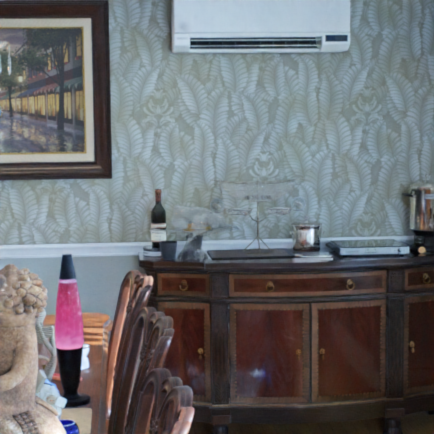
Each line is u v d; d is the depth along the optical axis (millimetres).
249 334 4908
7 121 5102
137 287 3784
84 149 5153
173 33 4968
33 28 5059
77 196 5193
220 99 5203
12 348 1948
